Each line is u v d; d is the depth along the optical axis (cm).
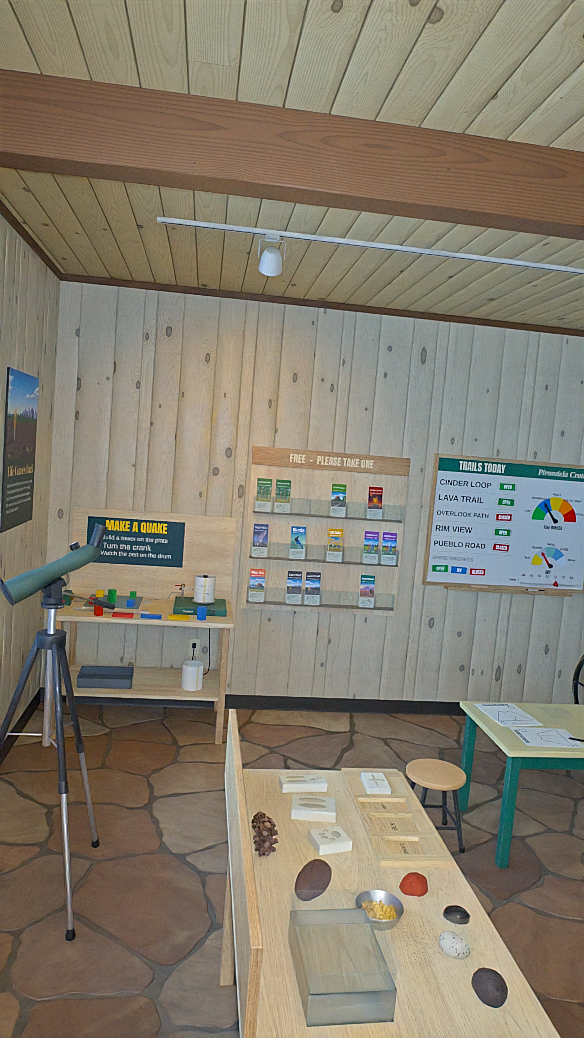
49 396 427.9
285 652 476.1
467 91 183.6
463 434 476.8
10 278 329.2
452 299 421.3
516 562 487.6
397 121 203.5
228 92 194.4
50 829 313.0
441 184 208.2
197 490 458.1
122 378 445.2
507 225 219.9
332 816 200.5
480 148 208.6
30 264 362.6
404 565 480.4
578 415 485.1
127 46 175.0
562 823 354.4
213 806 344.5
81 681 412.4
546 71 171.0
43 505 432.3
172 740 417.4
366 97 191.2
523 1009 136.0
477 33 158.2
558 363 479.6
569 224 214.6
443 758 422.9
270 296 450.0
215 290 445.5
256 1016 120.9
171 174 200.2
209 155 199.3
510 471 480.4
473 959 149.1
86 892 271.2
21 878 276.3
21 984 222.7
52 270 408.6
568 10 147.3
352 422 466.2
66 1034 205.3
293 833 193.5
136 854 299.6
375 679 486.0
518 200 211.6
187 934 252.5
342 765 401.9
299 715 473.0
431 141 206.6
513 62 168.4
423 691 491.2
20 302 349.1
